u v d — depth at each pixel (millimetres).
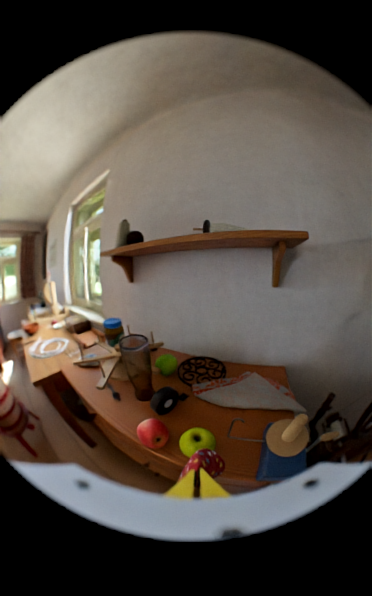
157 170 584
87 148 655
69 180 988
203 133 458
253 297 482
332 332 355
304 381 405
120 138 671
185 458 151
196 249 535
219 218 499
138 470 327
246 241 366
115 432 288
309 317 399
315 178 312
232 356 533
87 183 907
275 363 461
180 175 539
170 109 469
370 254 248
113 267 766
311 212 353
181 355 598
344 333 329
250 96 281
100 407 258
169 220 584
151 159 593
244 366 490
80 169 894
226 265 510
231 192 466
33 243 1600
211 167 479
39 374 315
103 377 316
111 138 650
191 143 492
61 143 437
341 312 337
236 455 148
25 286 1509
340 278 333
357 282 295
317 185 317
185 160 519
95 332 832
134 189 655
